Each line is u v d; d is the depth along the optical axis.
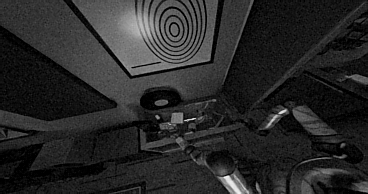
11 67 0.405
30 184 0.925
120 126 1.220
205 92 0.935
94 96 0.634
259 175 0.389
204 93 0.947
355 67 1.034
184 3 0.371
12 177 0.858
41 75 0.456
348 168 0.273
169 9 0.377
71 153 0.788
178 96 0.762
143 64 0.553
